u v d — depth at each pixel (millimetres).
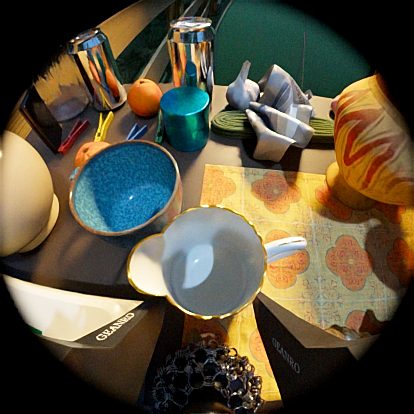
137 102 276
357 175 169
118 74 285
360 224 219
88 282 190
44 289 121
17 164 146
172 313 178
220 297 179
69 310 112
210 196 237
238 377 133
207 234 169
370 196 183
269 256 107
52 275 192
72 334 106
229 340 167
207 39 213
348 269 194
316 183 246
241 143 280
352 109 151
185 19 224
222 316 82
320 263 198
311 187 243
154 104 284
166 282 125
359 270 193
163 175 209
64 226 219
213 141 282
